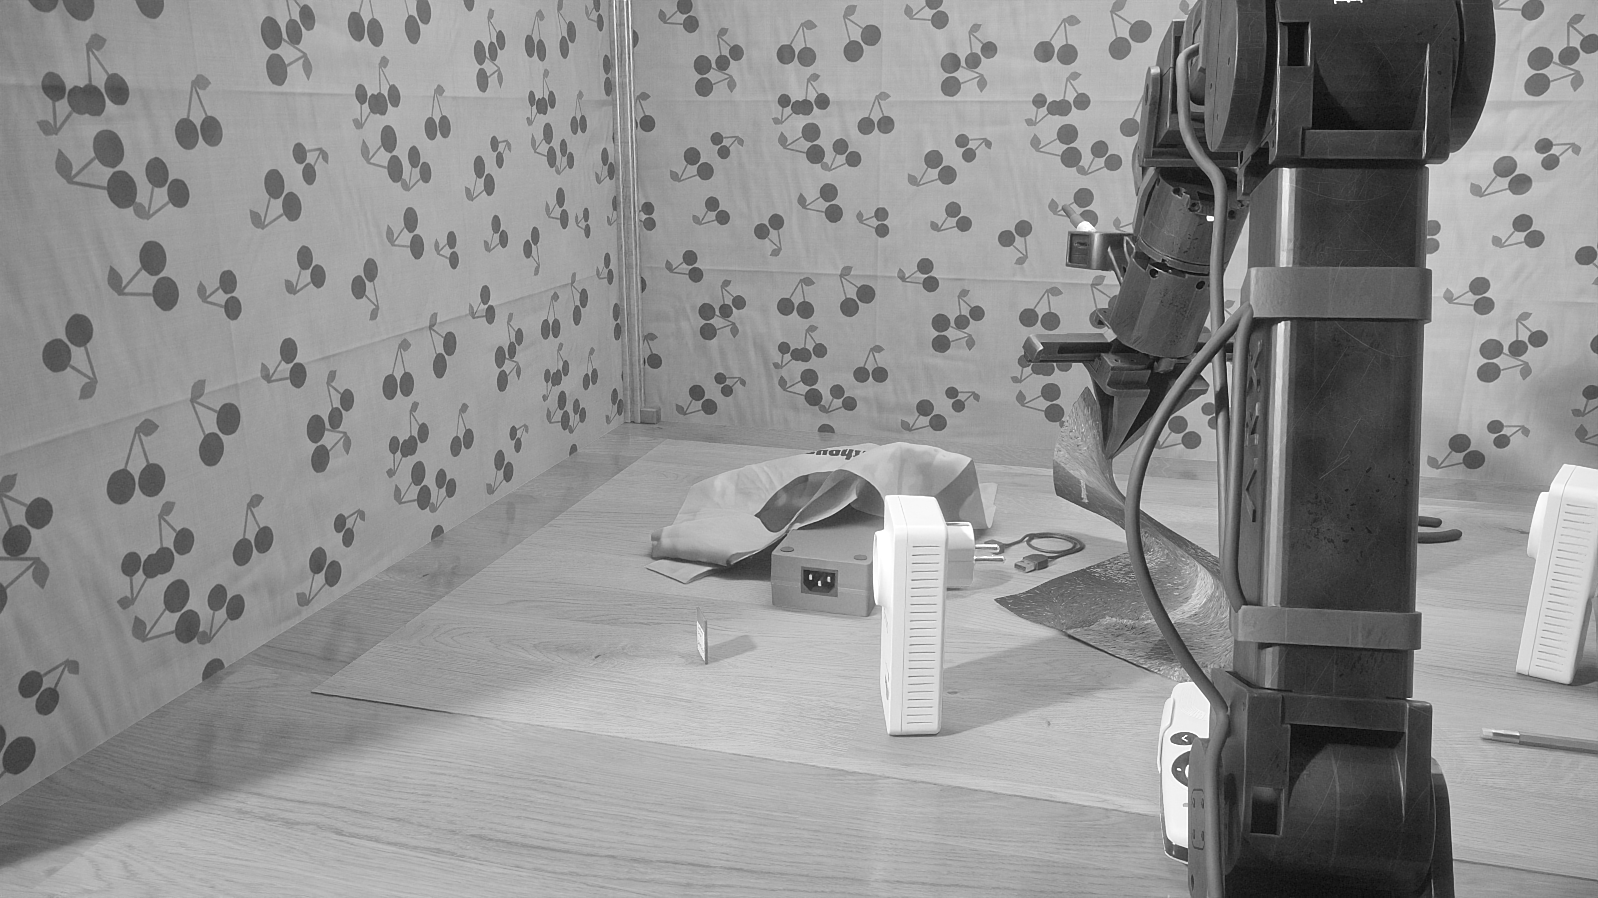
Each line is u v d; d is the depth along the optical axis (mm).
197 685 758
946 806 628
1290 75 409
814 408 1357
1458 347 1164
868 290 1304
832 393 1347
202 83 725
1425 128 402
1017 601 885
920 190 1260
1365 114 414
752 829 608
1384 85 408
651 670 778
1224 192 465
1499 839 599
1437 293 1156
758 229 1319
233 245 761
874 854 588
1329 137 407
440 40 971
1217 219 457
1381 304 405
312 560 862
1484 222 1129
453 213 1010
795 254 1315
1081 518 1072
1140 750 682
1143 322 736
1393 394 405
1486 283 1142
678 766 666
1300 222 412
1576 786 647
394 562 963
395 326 940
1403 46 404
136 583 705
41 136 620
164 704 733
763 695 745
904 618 670
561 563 962
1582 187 1100
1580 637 747
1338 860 400
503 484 1130
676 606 879
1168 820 578
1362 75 408
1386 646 400
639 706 731
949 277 1277
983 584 922
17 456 621
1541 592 752
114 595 689
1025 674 774
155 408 709
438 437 1013
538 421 1190
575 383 1267
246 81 761
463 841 597
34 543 635
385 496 944
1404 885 403
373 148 895
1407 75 405
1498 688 757
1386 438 405
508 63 1080
